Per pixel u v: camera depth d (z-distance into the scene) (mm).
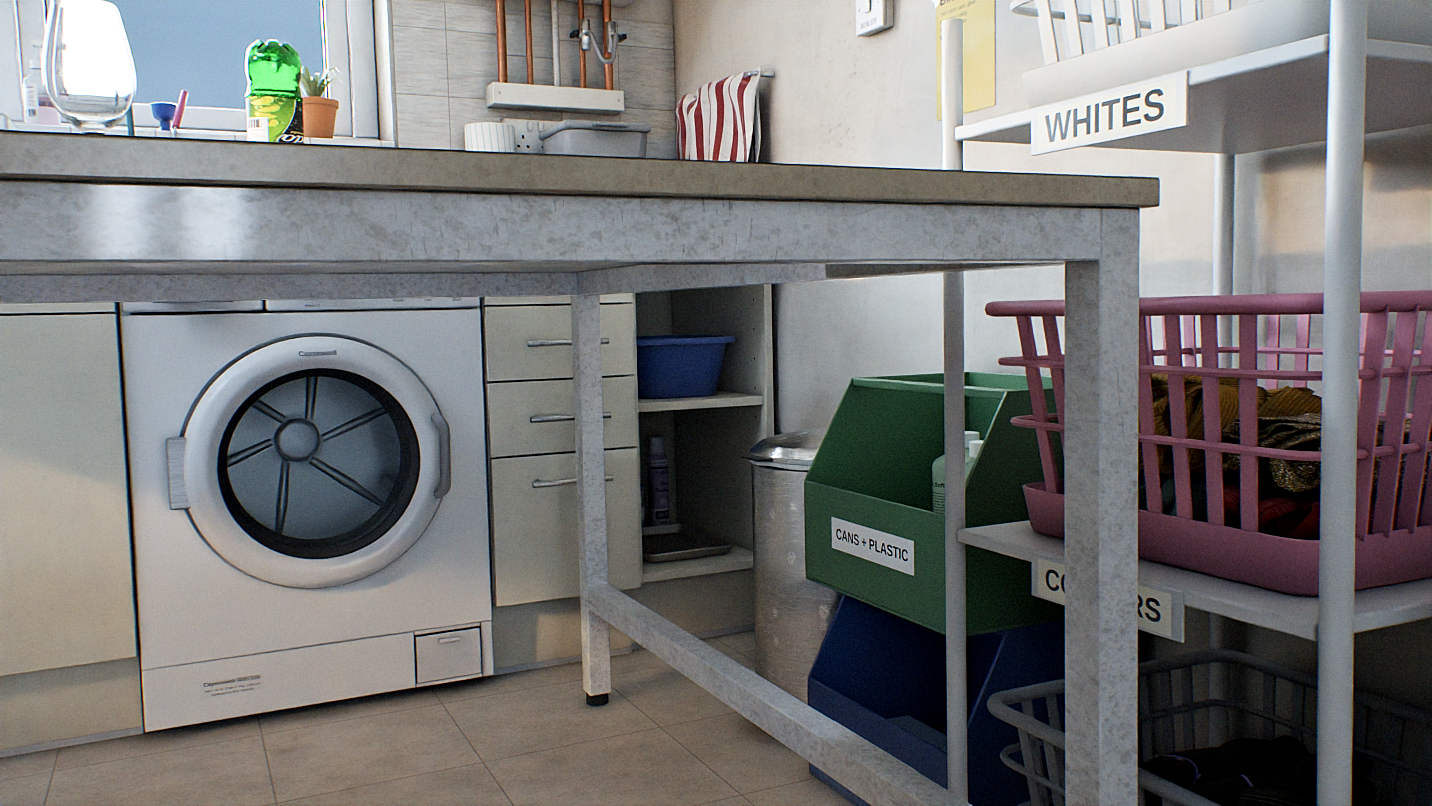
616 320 2225
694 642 1662
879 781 1181
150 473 1893
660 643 1713
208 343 1919
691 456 2798
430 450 2043
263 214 605
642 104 2810
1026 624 1426
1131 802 908
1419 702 1207
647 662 2283
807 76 2266
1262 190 1343
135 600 1921
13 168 547
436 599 2112
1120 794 902
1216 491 946
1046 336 1093
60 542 1836
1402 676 1222
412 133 2575
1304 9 860
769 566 1857
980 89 1789
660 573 2342
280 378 1938
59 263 576
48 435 1820
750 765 1758
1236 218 1377
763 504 1862
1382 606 869
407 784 1719
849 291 2167
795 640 1828
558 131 2511
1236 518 995
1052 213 838
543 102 2636
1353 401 796
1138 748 1523
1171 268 1469
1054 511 1130
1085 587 895
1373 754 1189
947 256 799
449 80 2603
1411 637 1211
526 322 2147
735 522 2593
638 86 2803
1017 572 1415
